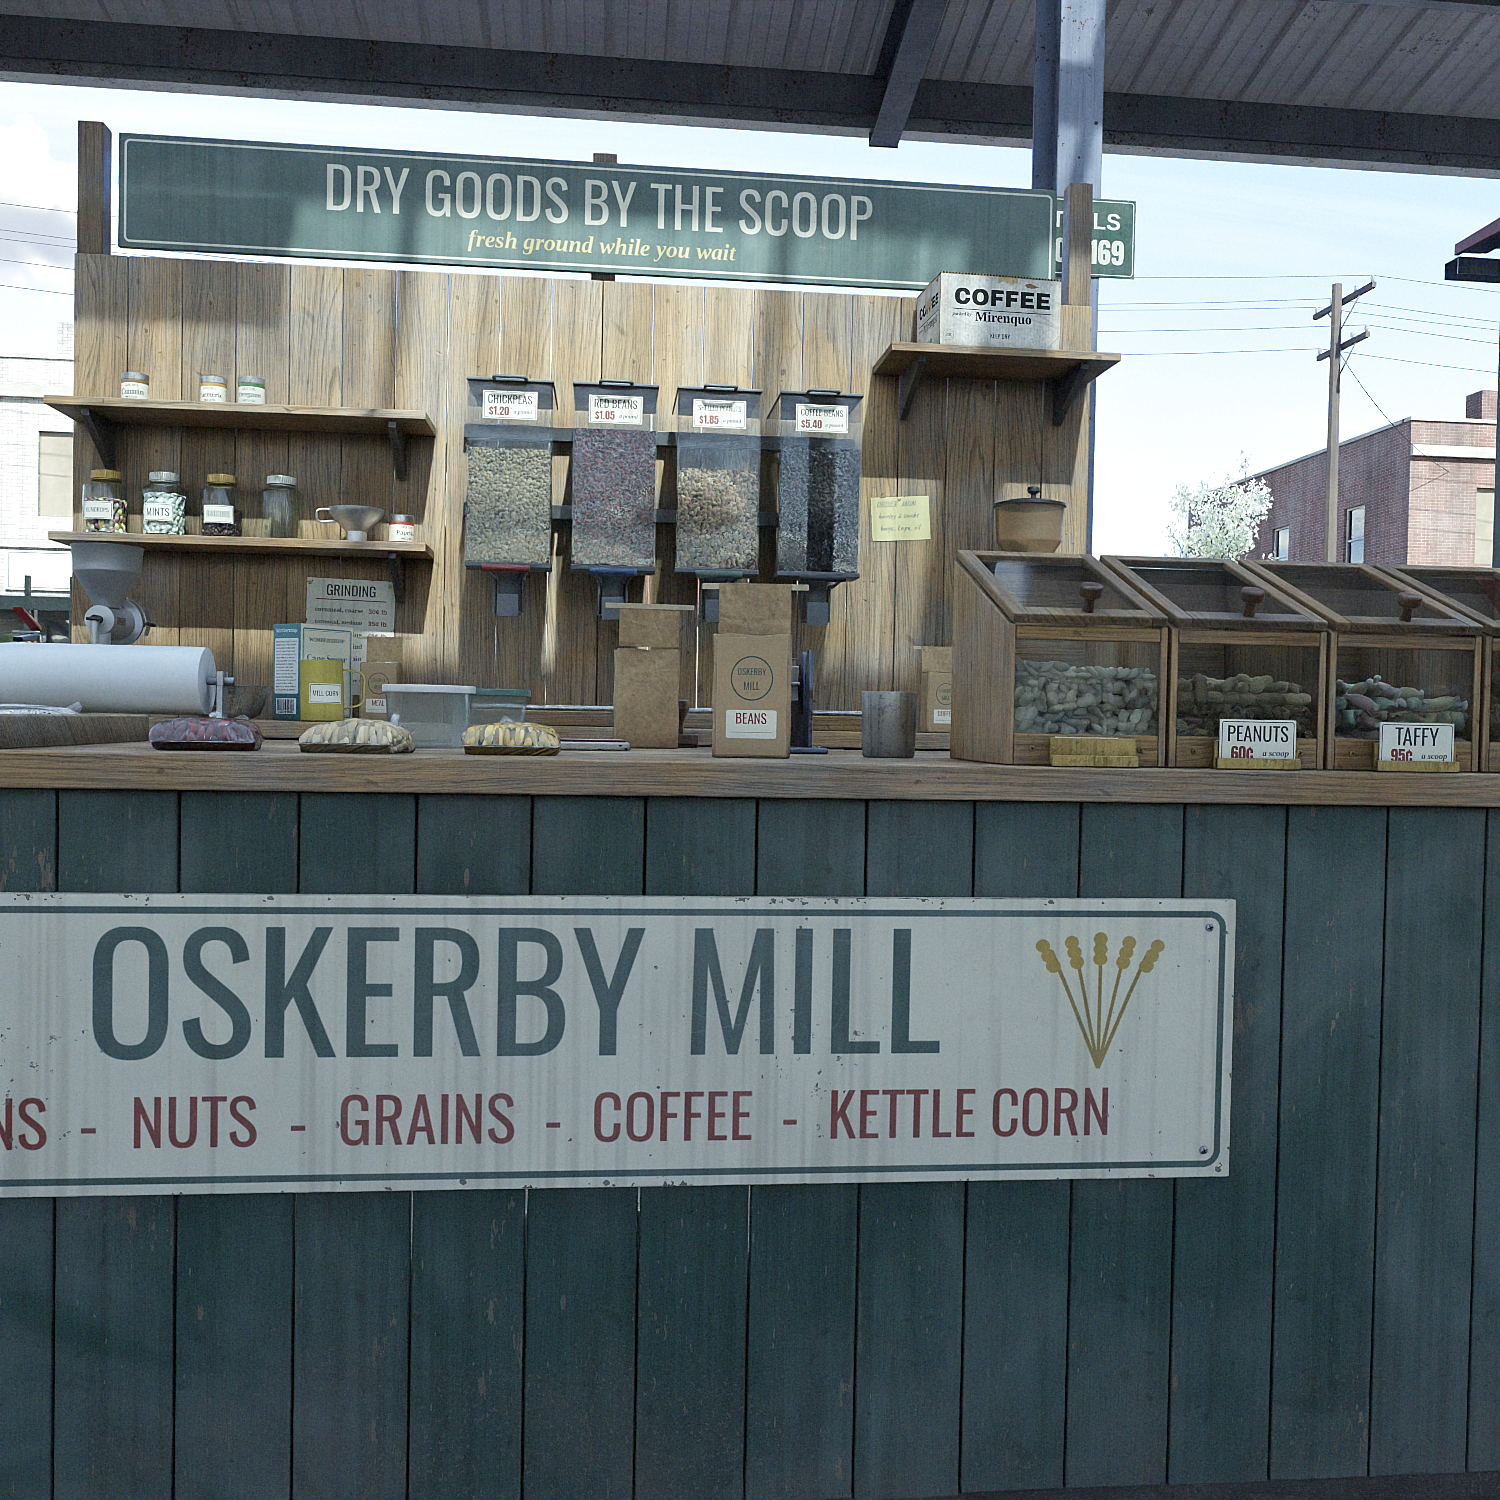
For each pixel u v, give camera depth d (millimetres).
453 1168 1425
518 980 1427
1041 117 4549
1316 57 7239
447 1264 1439
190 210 3362
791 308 3524
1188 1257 1527
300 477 3404
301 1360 1426
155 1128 1392
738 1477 1478
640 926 1439
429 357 3431
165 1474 1414
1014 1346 1507
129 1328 1407
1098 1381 1519
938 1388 1499
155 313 3359
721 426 3192
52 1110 1381
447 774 1397
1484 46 7161
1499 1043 1560
